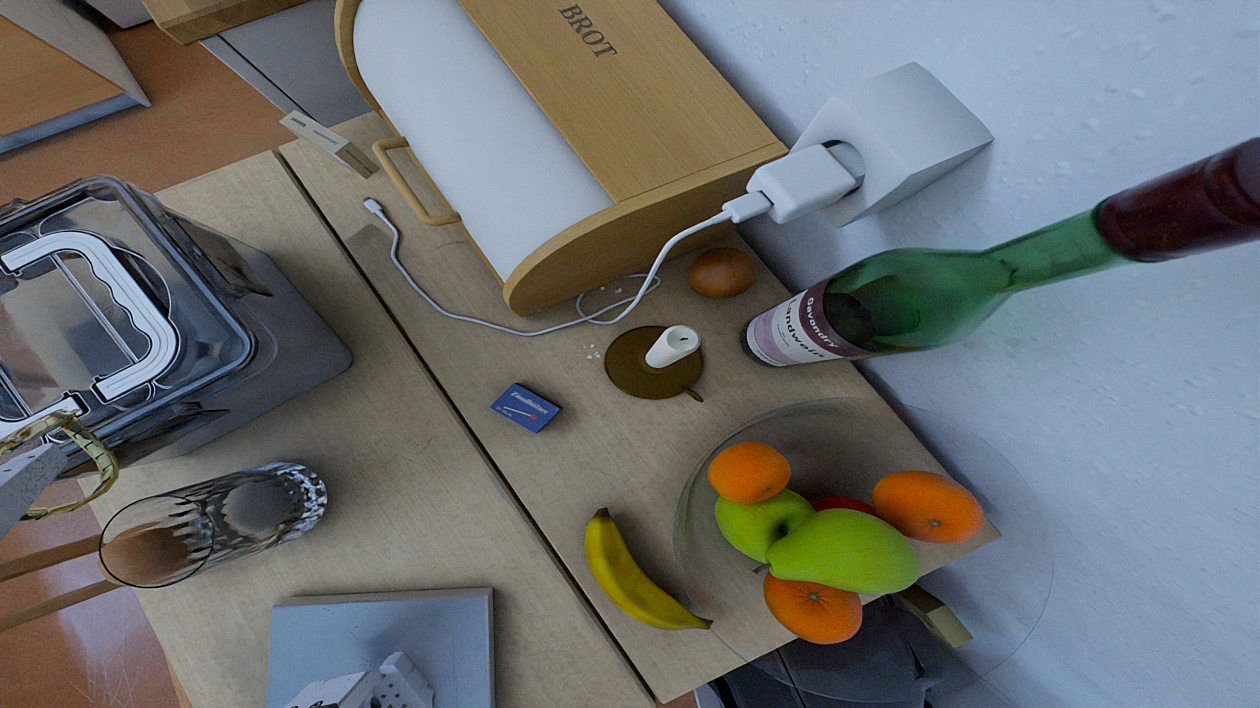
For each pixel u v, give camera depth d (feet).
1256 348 0.525
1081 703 1.590
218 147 4.094
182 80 4.231
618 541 1.093
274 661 1.073
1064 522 1.025
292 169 1.427
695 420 1.230
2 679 3.271
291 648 1.078
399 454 1.218
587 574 1.157
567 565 1.165
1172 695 1.104
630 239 0.980
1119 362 0.675
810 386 1.246
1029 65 0.534
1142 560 0.897
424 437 1.226
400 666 1.037
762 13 0.816
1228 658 0.872
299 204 1.359
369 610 1.093
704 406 1.237
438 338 1.278
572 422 1.231
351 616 1.091
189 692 1.113
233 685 1.115
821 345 0.812
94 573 3.406
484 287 1.306
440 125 0.995
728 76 1.009
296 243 1.335
